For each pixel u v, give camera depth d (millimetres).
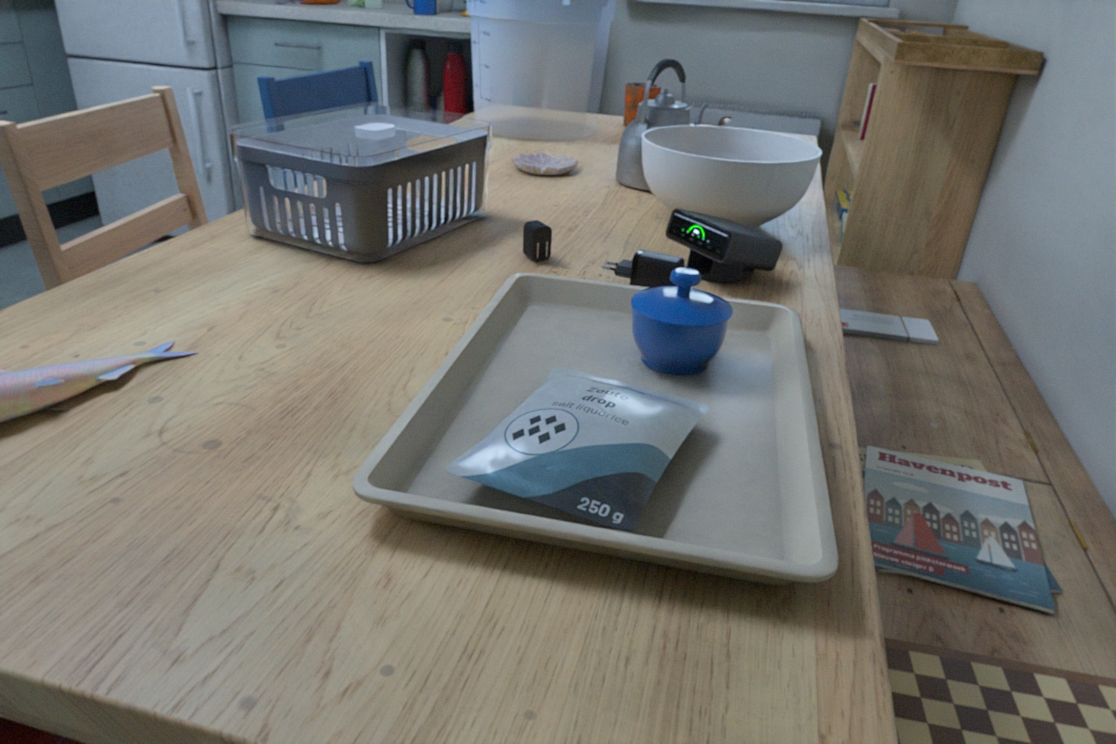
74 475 540
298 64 2805
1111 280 1208
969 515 1045
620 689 404
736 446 612
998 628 877
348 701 389
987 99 1891
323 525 507
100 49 2854
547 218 1142
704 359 703
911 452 1197
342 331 767
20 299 2616
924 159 1982
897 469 1135
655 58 3012
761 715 395
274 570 468
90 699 385
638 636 437
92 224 3334
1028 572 949
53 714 399
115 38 2820
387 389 670
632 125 1302
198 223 1537
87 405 621
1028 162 1678
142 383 657
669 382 702
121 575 458
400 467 544
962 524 1026
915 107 1938
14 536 482
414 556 485
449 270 931
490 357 723
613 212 1188
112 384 653
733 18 2883
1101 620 897
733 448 610
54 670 396
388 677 403
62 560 466
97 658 404
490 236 1054
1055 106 1575
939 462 1157
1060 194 1471
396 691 396
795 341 729
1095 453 1165
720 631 444
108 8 2777
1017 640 862
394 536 501
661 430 561
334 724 377
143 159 3007
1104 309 1215
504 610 449
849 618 458
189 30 2732
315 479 551
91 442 576
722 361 745
